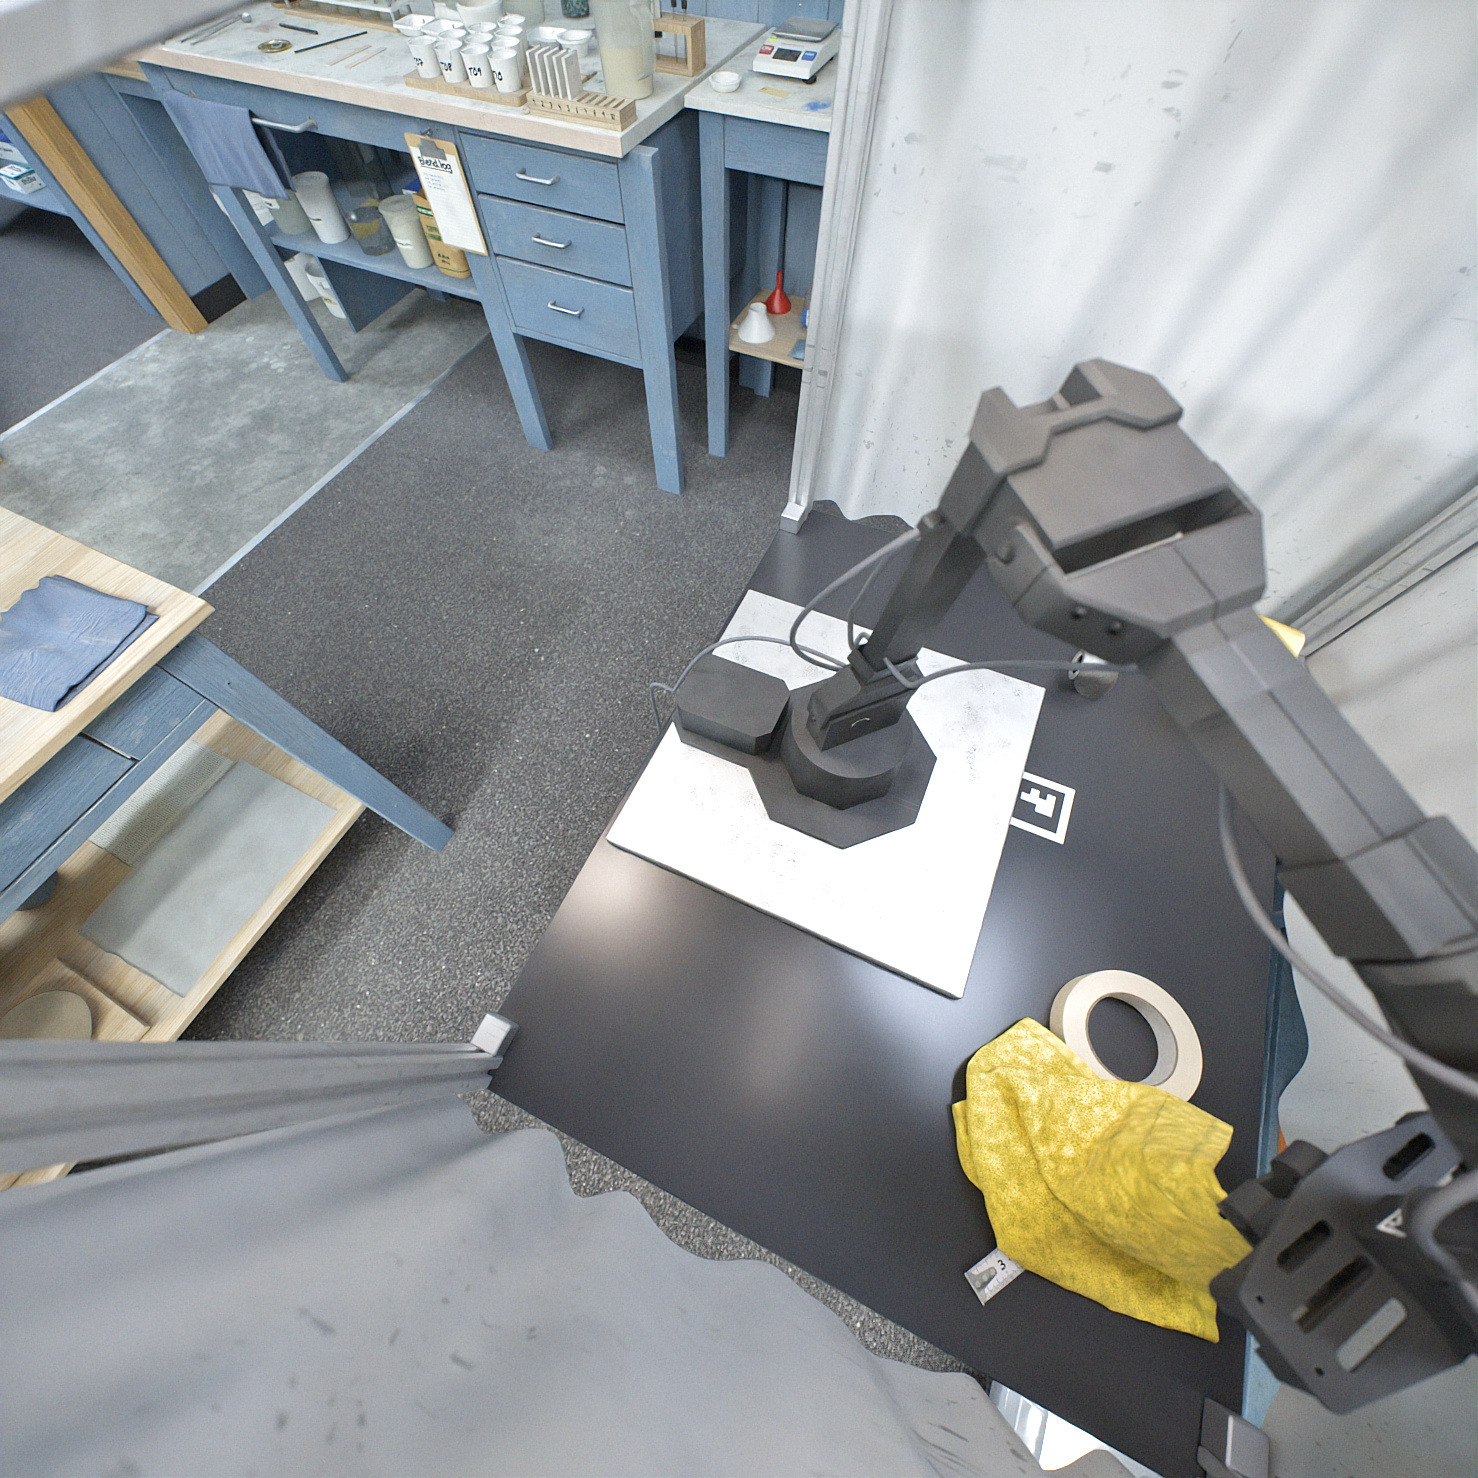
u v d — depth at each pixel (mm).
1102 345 586
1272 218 475
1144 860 631
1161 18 411
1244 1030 557
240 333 2536
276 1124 290
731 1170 516
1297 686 222
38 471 2161
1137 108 448
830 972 586
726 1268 474
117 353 2487
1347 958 207
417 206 1695
